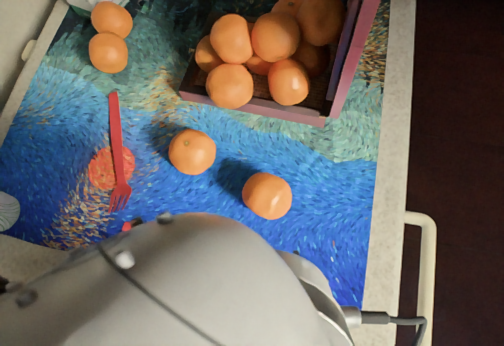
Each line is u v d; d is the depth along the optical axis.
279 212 0.367
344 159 0.424
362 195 0.408
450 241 1.191
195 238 0.064
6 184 0.458
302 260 0.182
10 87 0.598
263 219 0.409
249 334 0.052
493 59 1.413
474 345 1.080
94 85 0.498
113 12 0.471
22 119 0.491
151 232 0.068
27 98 0.502
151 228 0.070
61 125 0.480
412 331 1.110
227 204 0.419
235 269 0.060
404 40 0.476
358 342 0.358
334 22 0.366
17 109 0.499
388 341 0.356
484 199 1.227
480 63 1.412
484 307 1.113
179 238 0.064
